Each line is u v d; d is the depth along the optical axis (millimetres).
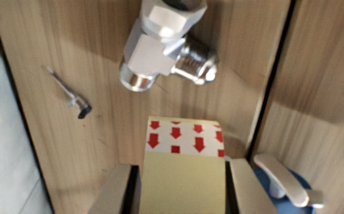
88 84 353
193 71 274
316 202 324
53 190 502
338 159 331
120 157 414
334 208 374
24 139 441
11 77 390
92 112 378
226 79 307
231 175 118
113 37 310
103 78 343
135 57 278
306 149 333
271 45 276
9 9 320
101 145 409
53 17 313
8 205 440
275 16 260
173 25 246
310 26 258
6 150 411
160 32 253
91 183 465
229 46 286
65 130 409
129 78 296
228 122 337
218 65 278
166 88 330
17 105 411
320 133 317
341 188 353
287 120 317
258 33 272
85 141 412
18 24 328
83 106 364
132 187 117
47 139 429
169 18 243
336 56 268
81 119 390
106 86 349
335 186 353
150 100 345
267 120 323
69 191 493
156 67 279
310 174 352
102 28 307
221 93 318
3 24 333
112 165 428
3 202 429
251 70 294
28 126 427
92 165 439
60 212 538
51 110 393
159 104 345
